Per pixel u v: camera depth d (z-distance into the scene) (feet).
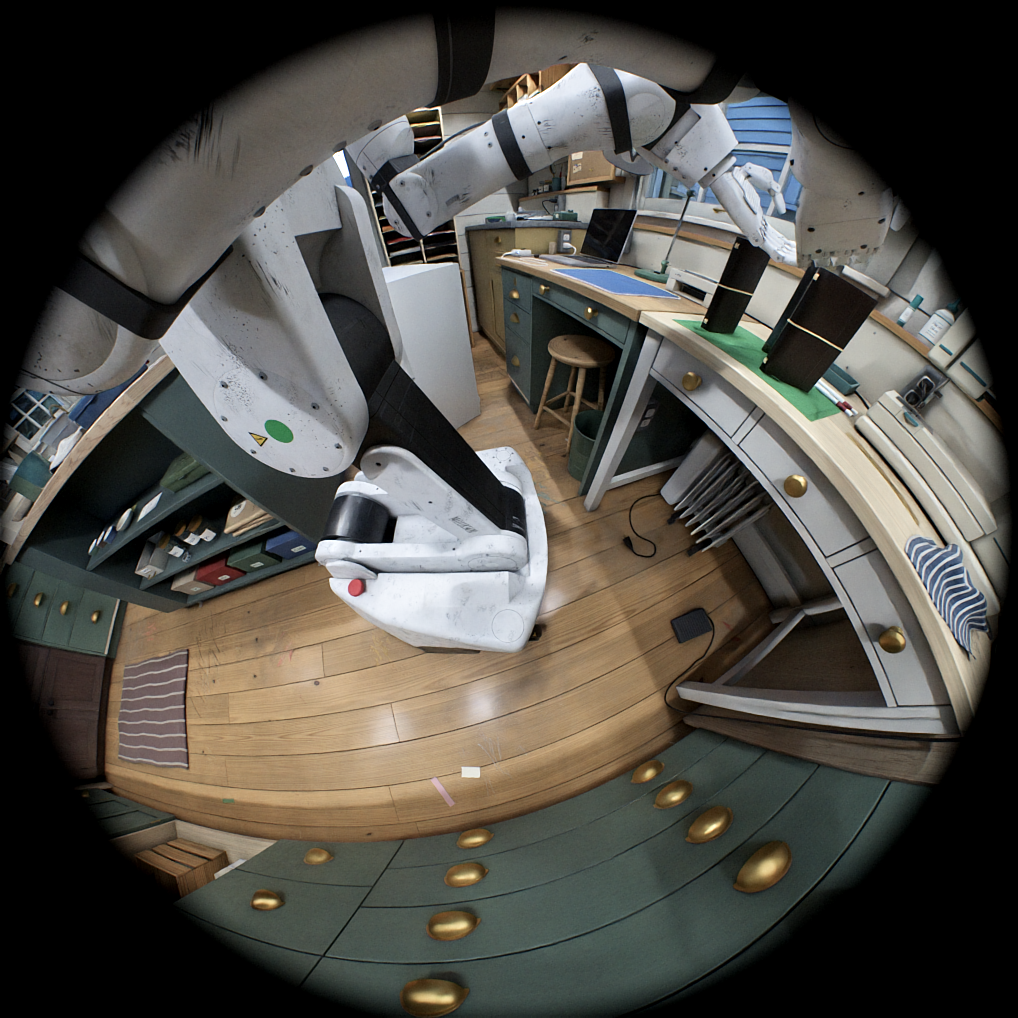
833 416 0.720
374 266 0.594
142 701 1.731
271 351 0.378
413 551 1.540
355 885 0.754
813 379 0.733
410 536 1.984
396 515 2.094
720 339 1.059
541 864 0.880
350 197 0.381
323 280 0.566
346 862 0.975
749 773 0.861
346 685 2.302
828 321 0.509
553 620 2.617
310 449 0.655
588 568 2.890
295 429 0.579
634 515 3.215
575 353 2.701
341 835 1.423
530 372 3.591
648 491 3.403
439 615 1.536
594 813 1.219
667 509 3.231
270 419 0.533
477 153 0.468
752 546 2.596
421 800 1.708
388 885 0.788
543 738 2.014
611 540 3.053
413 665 2.430
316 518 2.627
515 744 1.999
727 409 1.045
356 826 1.507
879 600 0.459
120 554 1.509
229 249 0.182
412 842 1.269
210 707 1.967
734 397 0.979
